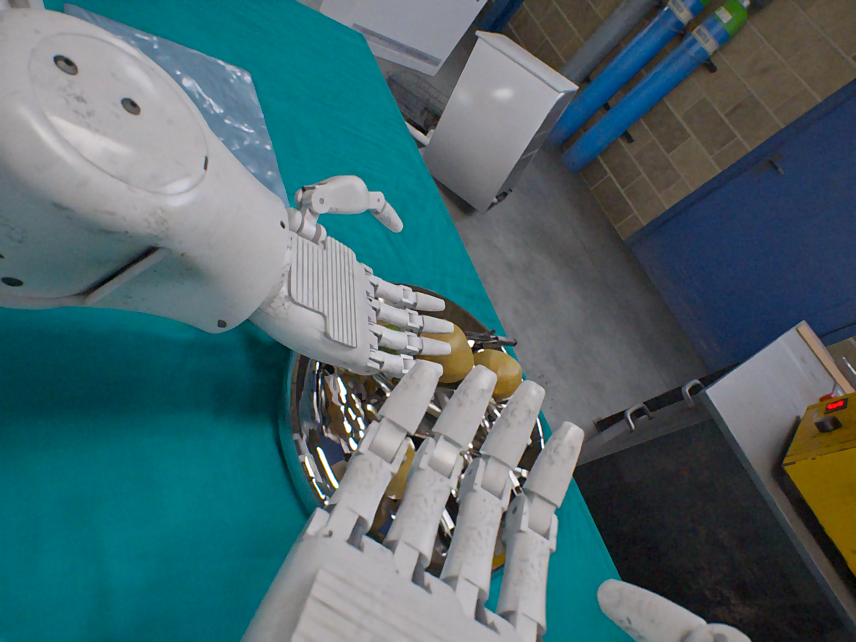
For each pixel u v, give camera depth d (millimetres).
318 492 308
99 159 133
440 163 2081
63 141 126
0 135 119
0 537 224
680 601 713
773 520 573
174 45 469
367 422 374
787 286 2885
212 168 171
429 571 322
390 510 335
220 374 332
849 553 525
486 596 125
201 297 196
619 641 440
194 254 171
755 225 2979
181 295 193
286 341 248
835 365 1399
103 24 425
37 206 133
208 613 258
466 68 1835
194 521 276
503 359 442
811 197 2770
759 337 3010
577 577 448
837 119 2664
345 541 114
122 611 237
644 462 684
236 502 295
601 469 735
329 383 356
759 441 609
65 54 134
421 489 137
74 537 240
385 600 86
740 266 3057
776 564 619
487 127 1904
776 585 622
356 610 79
